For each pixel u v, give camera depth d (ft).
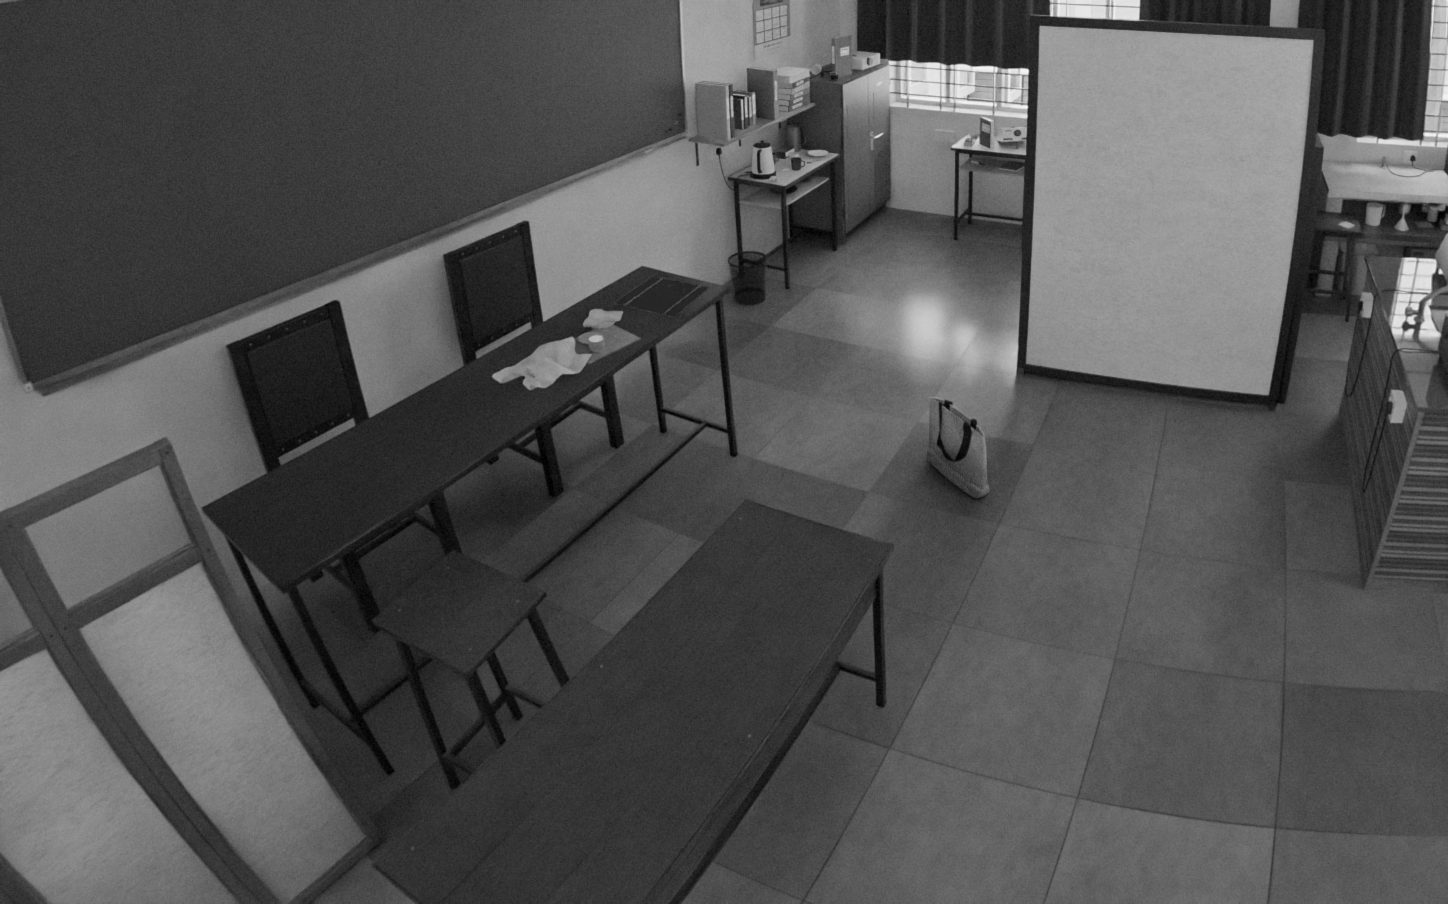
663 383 13.476
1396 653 6.894
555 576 8.559
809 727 6.685
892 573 9.124
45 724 2.245
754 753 4.401
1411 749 5.535
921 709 6.968
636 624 5.560
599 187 13.838
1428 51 16.892
